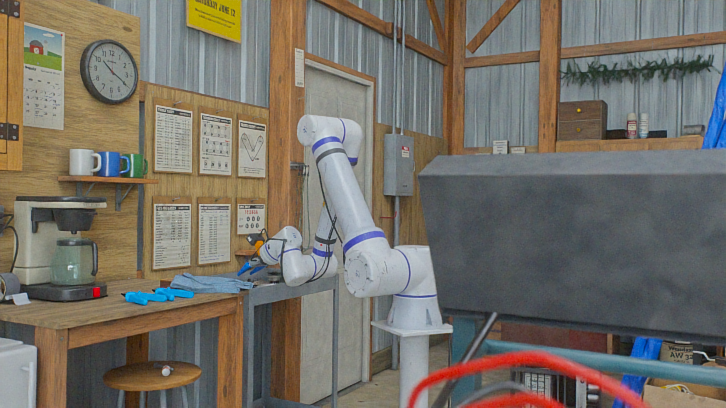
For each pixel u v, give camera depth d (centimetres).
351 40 433.0
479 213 92.0
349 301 423.6
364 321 439.9
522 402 39.3
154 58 284.1
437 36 558.5
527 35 555.8
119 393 221.1
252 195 335.0
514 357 45.2
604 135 505.6
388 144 461.6
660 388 269.8
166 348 291.9
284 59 344.0
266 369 343.7
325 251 265.3
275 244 264.5
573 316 91.8
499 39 568.0
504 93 565.1
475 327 104.1
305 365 380.4
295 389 349.6
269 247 266.3
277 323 344.6
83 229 212.2
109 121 257.3
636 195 80.9
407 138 475.2
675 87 500.0
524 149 544.4
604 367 103.0
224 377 239.6
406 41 497.9
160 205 279.2
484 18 574.6
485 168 91.4
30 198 210.0
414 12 519.1
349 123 251.2
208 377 315.9
